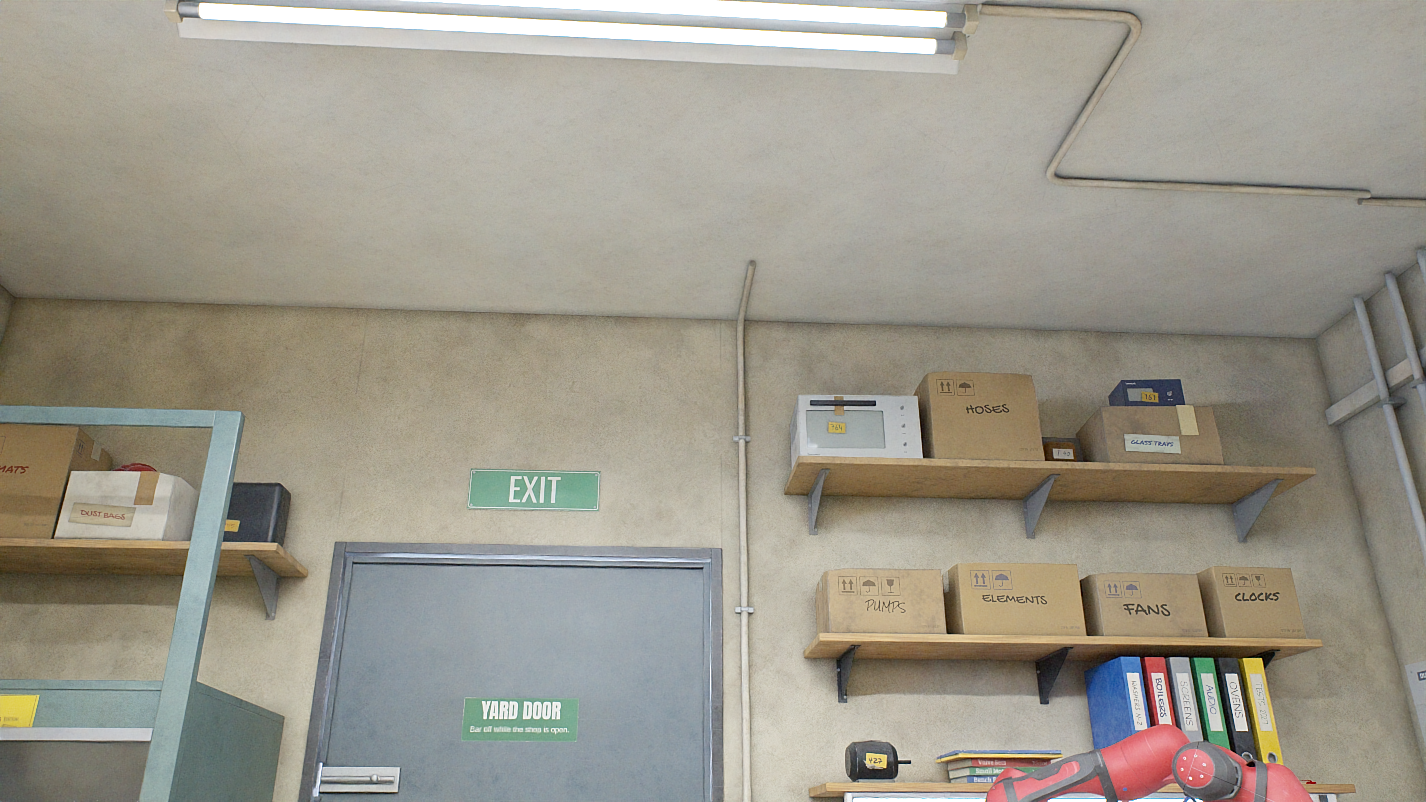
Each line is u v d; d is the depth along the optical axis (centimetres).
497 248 288.1
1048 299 315.0
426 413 307.7
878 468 284.4
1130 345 333.1
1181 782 197.8
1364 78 225.2
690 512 301.5
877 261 294.6
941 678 287.9
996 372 326.0
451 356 315.3
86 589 281.4
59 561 270.6
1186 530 309.9
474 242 285.2
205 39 214.0
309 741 269.8
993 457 284.7
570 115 236.2
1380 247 288.2
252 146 246.4
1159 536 308.6
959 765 265.2
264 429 302.3
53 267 297.1
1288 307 319.8
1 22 209.6
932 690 286.5
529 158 250.8
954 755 260.6
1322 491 317.9
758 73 223.5
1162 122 238.7
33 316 311.0
